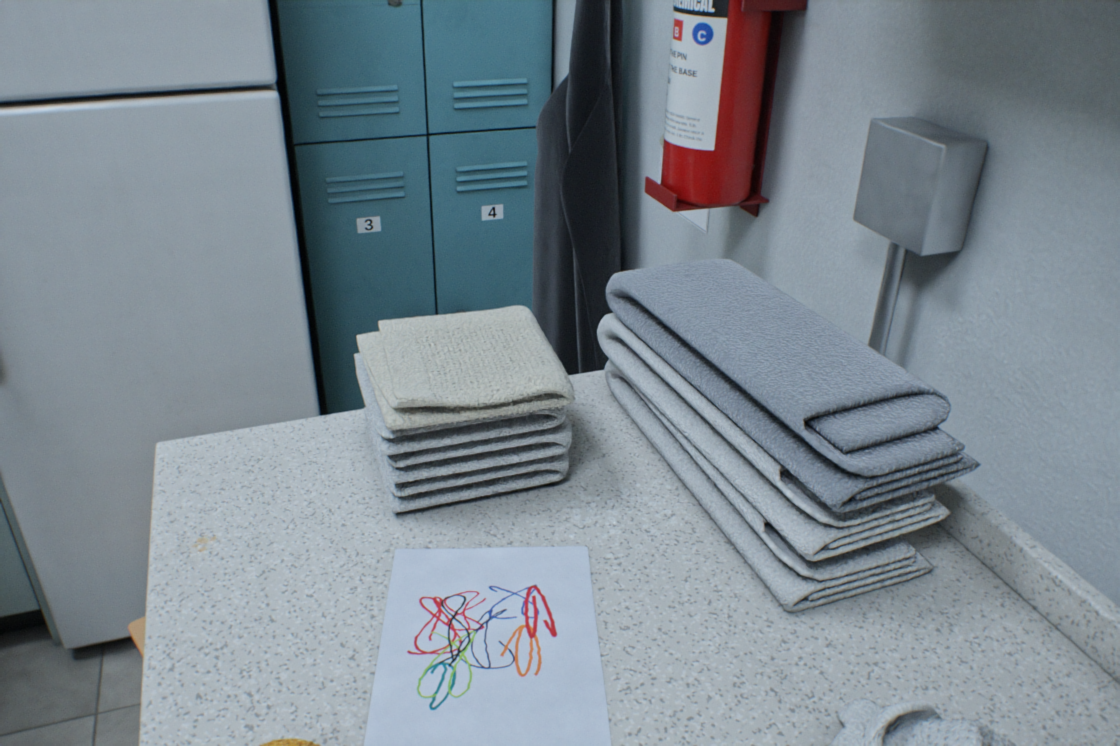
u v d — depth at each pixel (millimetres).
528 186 1777
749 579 650
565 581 644
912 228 772
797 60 971
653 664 577
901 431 592
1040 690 561
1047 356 714
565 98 1426
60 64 1224
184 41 1266
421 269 1781
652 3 1272
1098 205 649
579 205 1352
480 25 1595
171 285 1425
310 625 600
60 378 1432
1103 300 657
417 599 624
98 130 1281
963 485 691
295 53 1509
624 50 1386
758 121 1017
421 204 1717
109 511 1574
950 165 732
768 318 725
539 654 582
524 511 716
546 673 568
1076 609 589
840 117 917
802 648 591
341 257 1710
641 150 1384
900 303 874
